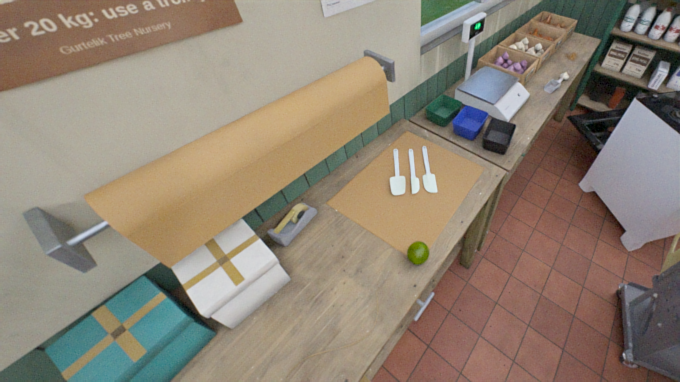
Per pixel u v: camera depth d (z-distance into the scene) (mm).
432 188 1127
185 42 605
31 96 471
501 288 1741
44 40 453
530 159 2533
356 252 936
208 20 615
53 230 502
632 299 1622
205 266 727
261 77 769
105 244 644
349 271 892
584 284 1789
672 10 2380
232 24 655
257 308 805
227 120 745
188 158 593
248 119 683
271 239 949
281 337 761
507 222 2068
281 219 1003
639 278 1837
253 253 758
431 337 1539
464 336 1551
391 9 1056
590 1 2777
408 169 1200
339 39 924
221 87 699
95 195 515
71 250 496
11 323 572
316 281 865
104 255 651
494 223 2055
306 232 974
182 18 579
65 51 475
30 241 543
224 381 691
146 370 620
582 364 1496
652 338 1332
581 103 2988
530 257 1891
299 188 1067
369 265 909
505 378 1435
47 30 452
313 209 1000
